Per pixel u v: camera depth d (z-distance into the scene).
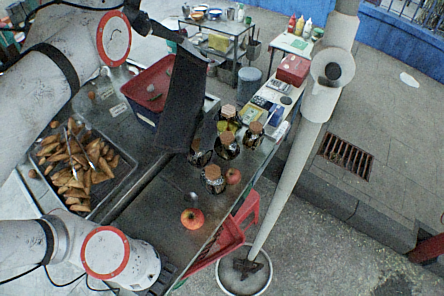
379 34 2.688
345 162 1.945
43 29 0.247
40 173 0.711
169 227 0.686
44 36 0.247
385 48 2.764
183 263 0.618
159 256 0.588
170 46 2.778
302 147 0.325
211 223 0.695
